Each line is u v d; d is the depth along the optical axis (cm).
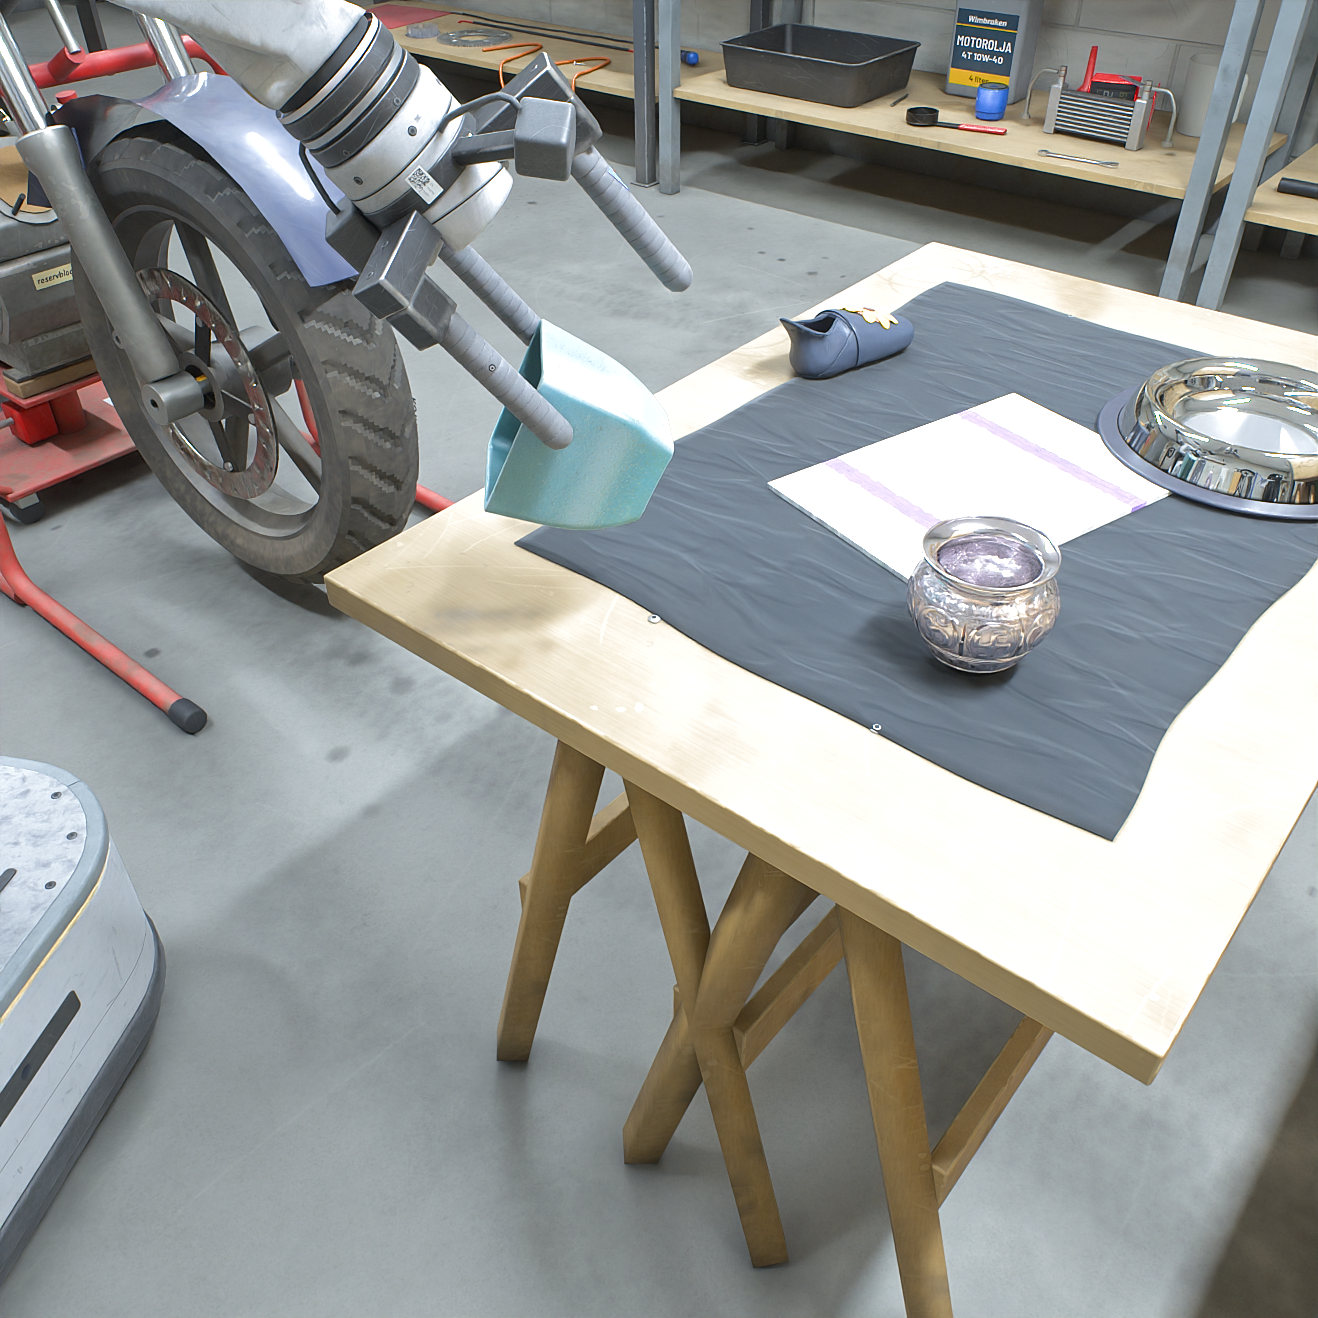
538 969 98.8
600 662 70.3
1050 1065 111.9
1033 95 290.1
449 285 265.7
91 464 190.2
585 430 63.1
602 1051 113.4
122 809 139.1
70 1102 98.3
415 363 233.9
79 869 97.7
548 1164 104.7
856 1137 106.4
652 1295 95.9
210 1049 113.9
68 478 188.2
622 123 369.0
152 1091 110.5
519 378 59.0
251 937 124.4
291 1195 102.6
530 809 138.5
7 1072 90.0
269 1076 111.6
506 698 70.0
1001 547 69.6
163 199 134.6
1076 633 71.9
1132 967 53.0
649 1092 95.7
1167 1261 97.7
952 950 54.9
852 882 57.2
